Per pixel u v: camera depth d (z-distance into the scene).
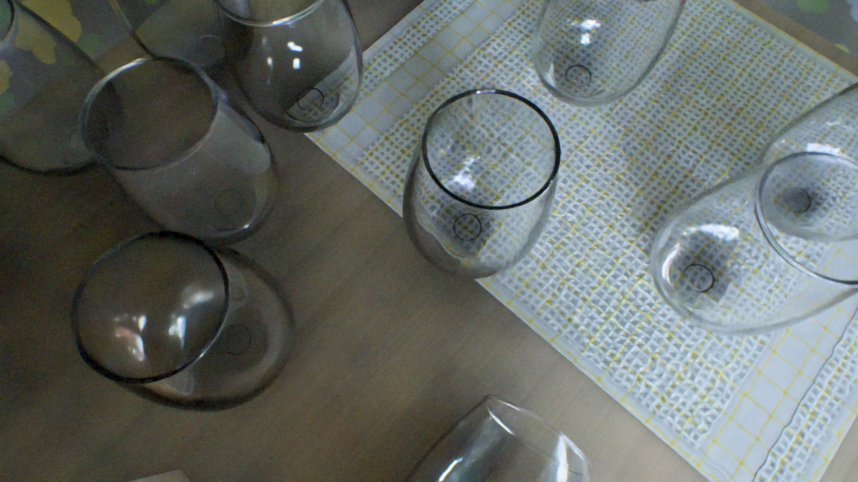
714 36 0.401
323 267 0.334
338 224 0.344
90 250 0.335
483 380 0.310
